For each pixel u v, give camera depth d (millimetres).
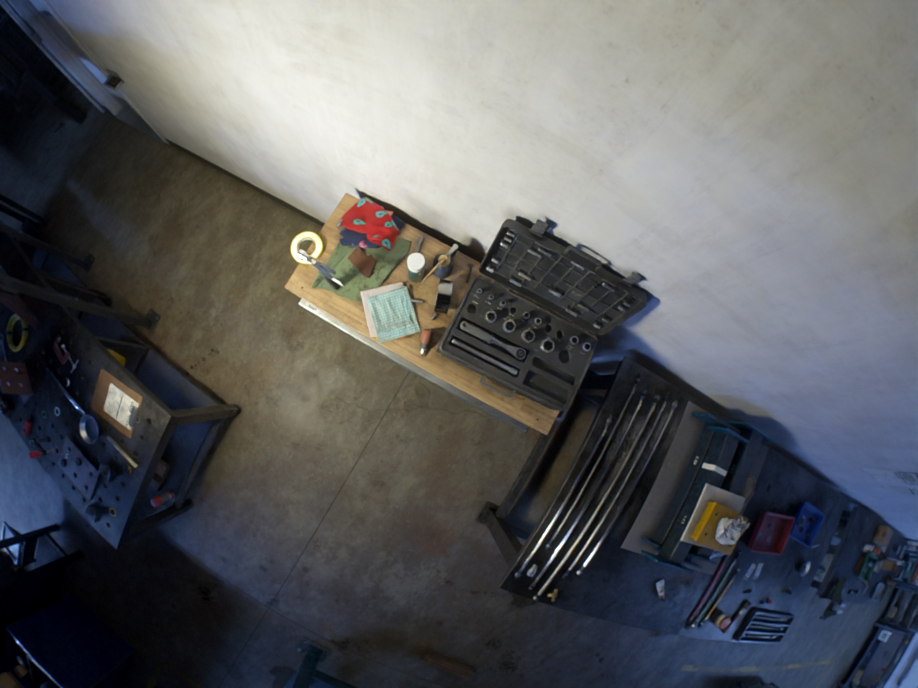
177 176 2694
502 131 845
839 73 253
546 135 777
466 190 1192
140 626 1886
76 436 1459
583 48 525
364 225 1536
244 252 2566
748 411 1417
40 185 2696
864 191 343
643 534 1384
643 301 1088
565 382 1327
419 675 1933
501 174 1010
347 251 1563
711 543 1095
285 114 1310
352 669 1934
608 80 556
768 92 370
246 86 1230
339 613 2050
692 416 1502
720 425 1378
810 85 305
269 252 2569
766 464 1440
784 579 1260
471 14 575
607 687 1854
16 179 2721
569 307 1353
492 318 1365
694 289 938
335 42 813
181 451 2073
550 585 1343
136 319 2244
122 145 2769
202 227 2602
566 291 1298
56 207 2641
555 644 1992
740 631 1193
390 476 2280
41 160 2763
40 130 2855
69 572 1928
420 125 990
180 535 2122
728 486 1232
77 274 2508
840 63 241
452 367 1477
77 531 2040
